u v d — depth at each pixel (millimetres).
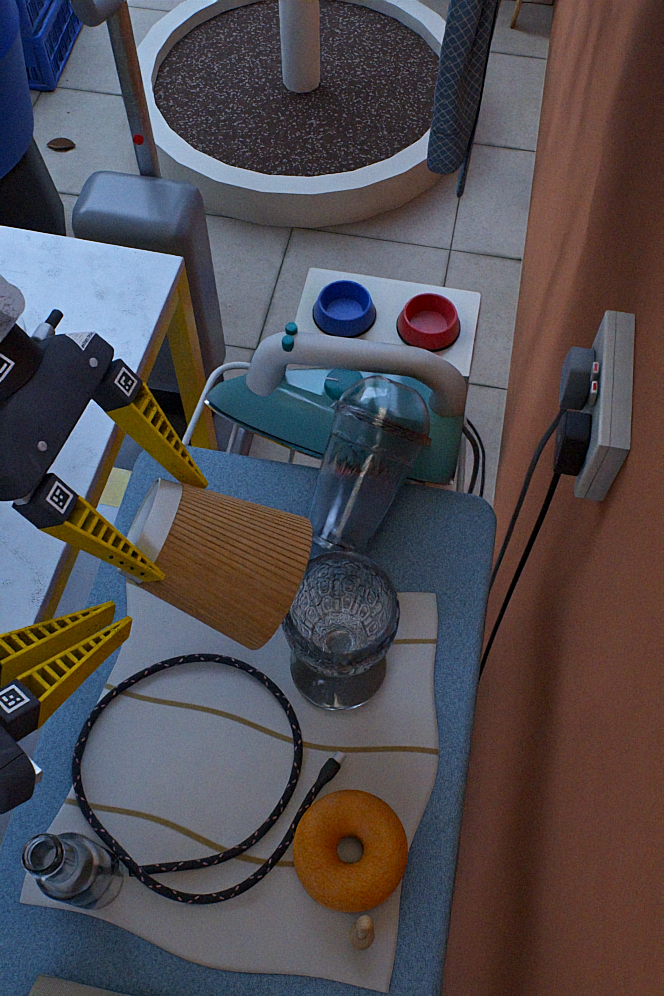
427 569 903
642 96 985
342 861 744
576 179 1454
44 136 2501
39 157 2195
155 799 793
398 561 907
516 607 1298
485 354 2144
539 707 977
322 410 937
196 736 820
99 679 846
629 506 728
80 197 1472
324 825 745
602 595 770
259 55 2550
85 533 561
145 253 1205
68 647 577
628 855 573
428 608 879
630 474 744
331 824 746
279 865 768
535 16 2781
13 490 529
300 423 955
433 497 943
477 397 2084
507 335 2172
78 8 1154
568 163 1613
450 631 872
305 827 746
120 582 894
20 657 540
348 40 2590
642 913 527
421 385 942
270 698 838
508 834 1035
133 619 874
